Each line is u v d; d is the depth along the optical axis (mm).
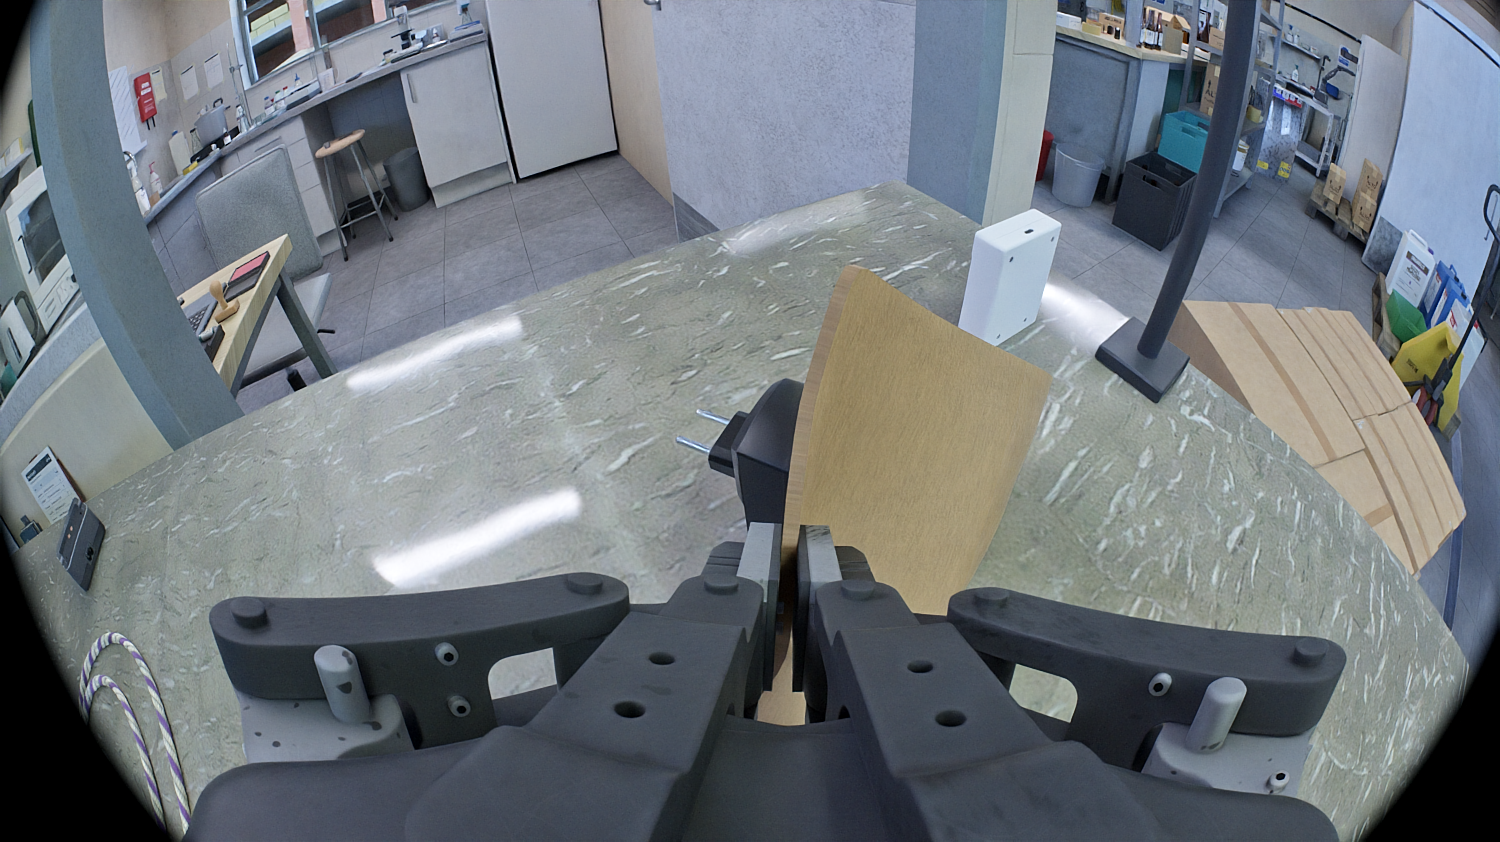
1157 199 1944
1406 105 1174
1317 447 554
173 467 228
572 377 335
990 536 192
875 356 121
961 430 167
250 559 191
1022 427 196
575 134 2801
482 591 56
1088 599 195
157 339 281
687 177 1765
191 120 1653
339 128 2441
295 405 306
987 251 299
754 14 1092
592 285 419
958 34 646
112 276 200
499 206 2584
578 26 2470
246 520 213
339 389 323
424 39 2388
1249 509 207
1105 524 226
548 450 287
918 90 762
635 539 242
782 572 97
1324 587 144
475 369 342
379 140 2651
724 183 1541
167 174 1467
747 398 317
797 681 74
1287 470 219
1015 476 204
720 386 326
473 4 2550
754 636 59
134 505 178
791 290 402
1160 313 286
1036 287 333
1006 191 825
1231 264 1932
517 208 2539
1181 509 222
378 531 231
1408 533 312
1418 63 912
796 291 401
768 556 88
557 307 397
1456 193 899
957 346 157
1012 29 645
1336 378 663
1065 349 336
